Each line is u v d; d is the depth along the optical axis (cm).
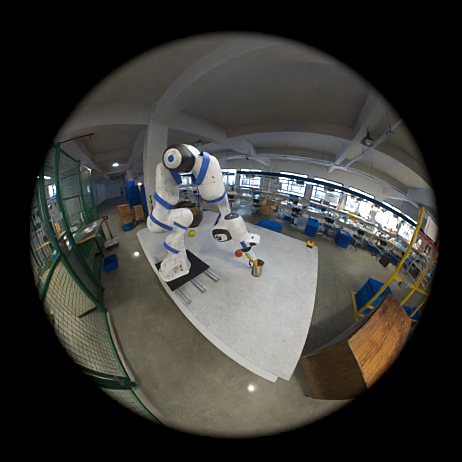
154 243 94.9
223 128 304.1
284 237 127.3
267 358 27.2
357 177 399.6
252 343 33.8
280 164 697.6
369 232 242.5
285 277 70.4
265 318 44.8
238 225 48.7
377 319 24.8
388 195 246.1
